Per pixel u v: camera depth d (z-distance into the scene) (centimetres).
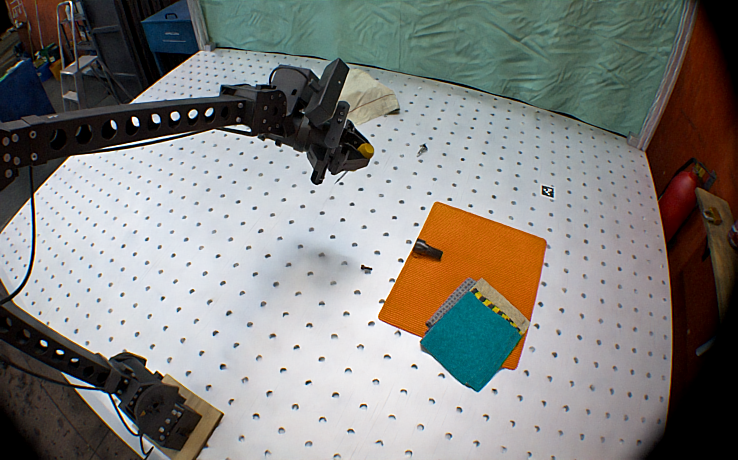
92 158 104.6
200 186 91.0
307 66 132.3
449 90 115.6
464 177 87.4
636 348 50.2
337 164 53.9
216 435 48.8
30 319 23.6
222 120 41.5
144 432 36.6
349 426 50.1
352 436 48.9
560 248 70.2
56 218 85.9
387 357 59.6
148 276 72.1
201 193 89.2
